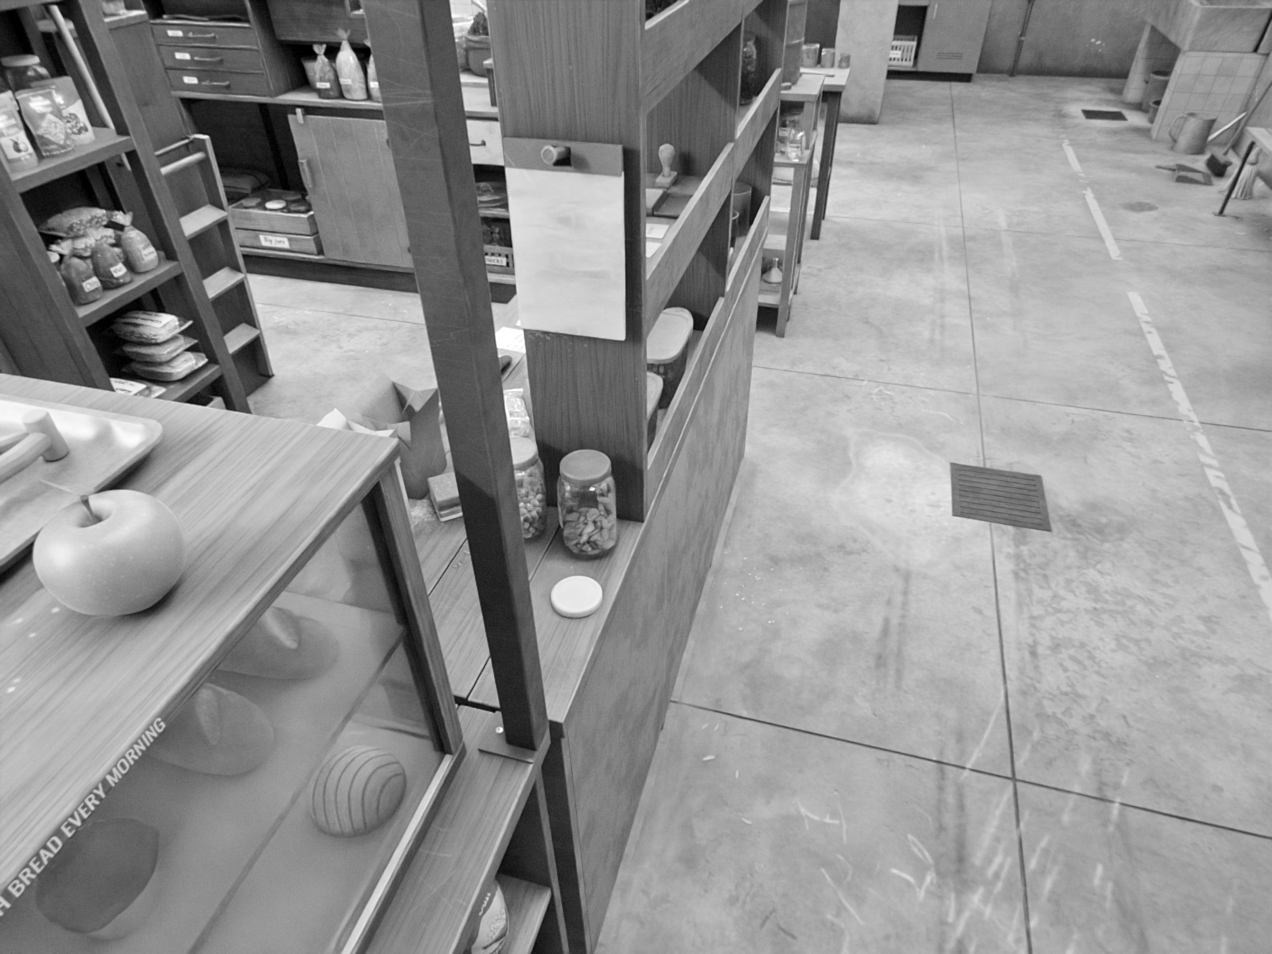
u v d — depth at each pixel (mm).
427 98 501
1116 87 7049
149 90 2611
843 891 1694
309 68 3629
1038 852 1754
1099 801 1844
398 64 493
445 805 894
